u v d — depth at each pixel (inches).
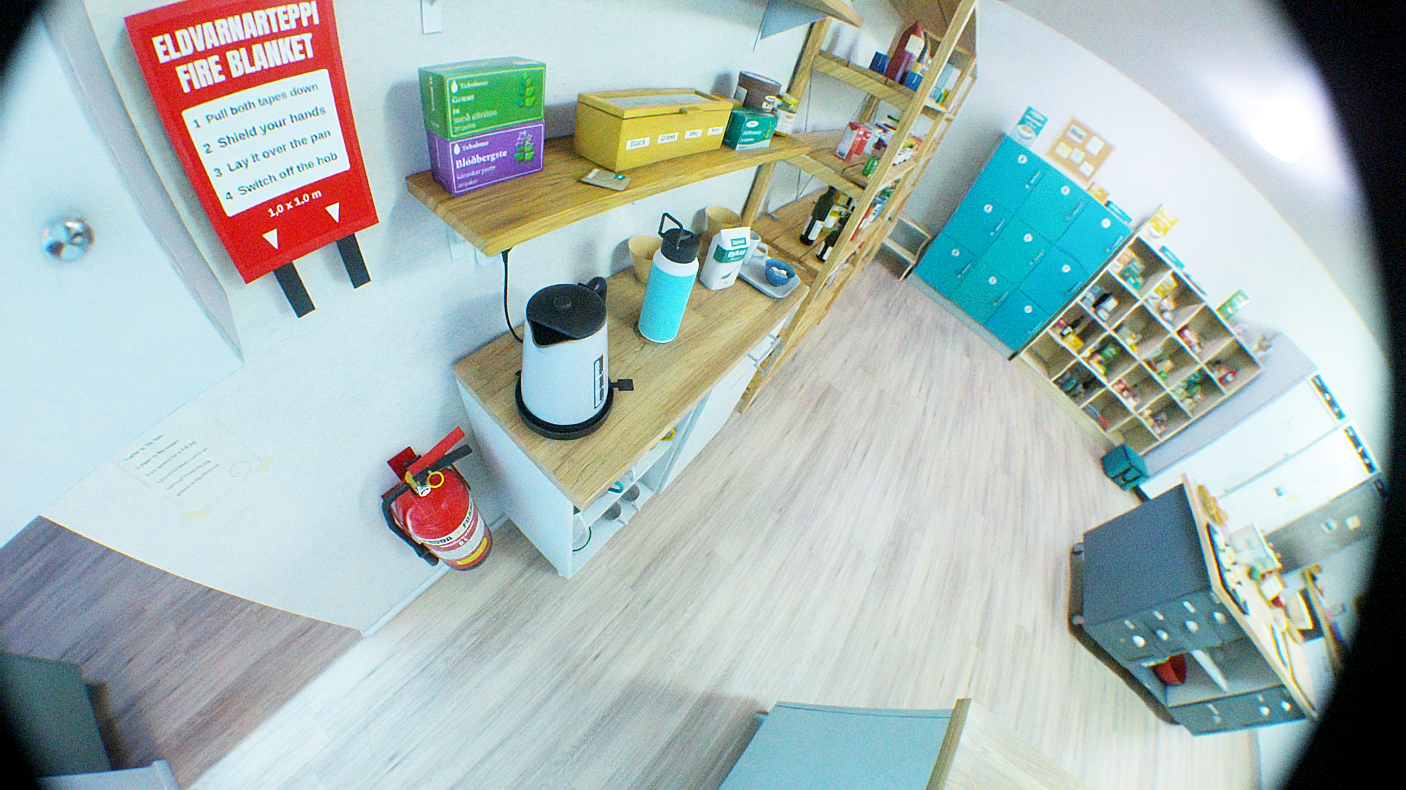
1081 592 66.00
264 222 11.16
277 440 18.59
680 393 30.80
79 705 16.56
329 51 9.28
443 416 31.19
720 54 27.95
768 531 63.13
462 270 23.88
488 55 15.60
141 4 4.26
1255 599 30.86
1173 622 39.16
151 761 20.23
